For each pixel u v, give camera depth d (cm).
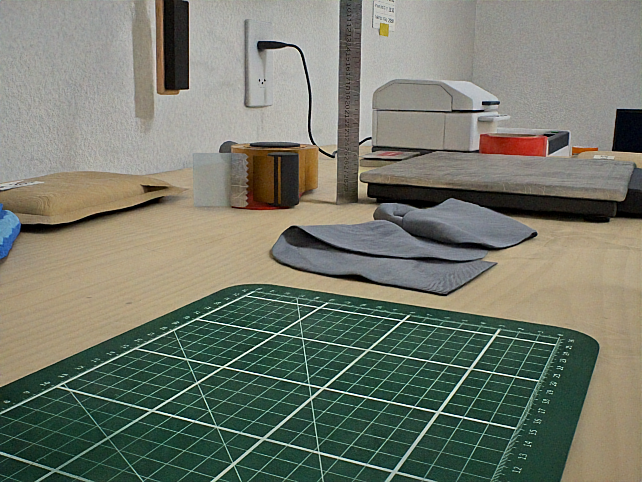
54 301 42.9
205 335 36.6
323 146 150.3
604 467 24.9
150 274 49.1
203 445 25.5
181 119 109.8
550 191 70.5
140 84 100.7
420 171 80.0
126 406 28.5
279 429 26.8
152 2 101.1
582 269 51.9
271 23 129.2
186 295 44.4
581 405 29.1
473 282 48.1
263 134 132.3
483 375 32.0
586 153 121.9
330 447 25.5
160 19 96.0
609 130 245.2
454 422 27.5
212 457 24.7
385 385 30.8
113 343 35.4
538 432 26.8
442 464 24.5
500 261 54.0
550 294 45.6
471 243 60.0
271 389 30.3
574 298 44.8
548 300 44.3
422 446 25.7
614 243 60.6
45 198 64.5
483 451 25.4
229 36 119.1
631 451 26.1
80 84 90.6
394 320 39.3
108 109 95.5
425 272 49.4
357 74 76.8
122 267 50.9
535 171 81.4
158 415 27.8
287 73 138.0
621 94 241.5
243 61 123.7
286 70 137.6
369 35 172.1
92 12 91.1
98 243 58.3
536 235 61.8
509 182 72.3
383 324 38.6
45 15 84.5
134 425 27.0
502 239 59.7
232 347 35.0
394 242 55.9
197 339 36.1
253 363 33.1
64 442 25.6
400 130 129.1
